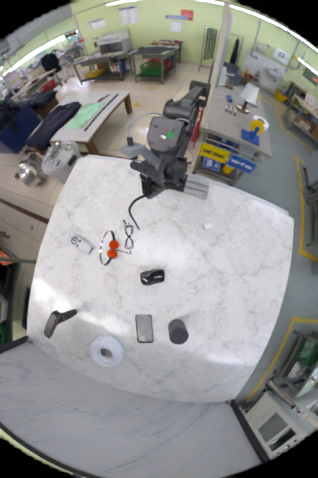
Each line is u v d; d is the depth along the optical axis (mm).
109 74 2148
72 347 642
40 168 1733
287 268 663
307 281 1380
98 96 1559
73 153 1235
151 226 737
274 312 626
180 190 735
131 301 681
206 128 884
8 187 1854
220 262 693
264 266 676
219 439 208
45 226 1666
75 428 206
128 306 677
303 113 1865
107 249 728
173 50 1535
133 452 149
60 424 192
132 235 734
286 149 1748
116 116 1948
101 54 1507
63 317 548
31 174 1438
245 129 883
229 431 252
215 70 429
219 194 752
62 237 750
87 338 652
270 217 718
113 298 686
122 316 669
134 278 699
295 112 2025
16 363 396
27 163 1361
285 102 2106
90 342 647
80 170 819
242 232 712
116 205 765
